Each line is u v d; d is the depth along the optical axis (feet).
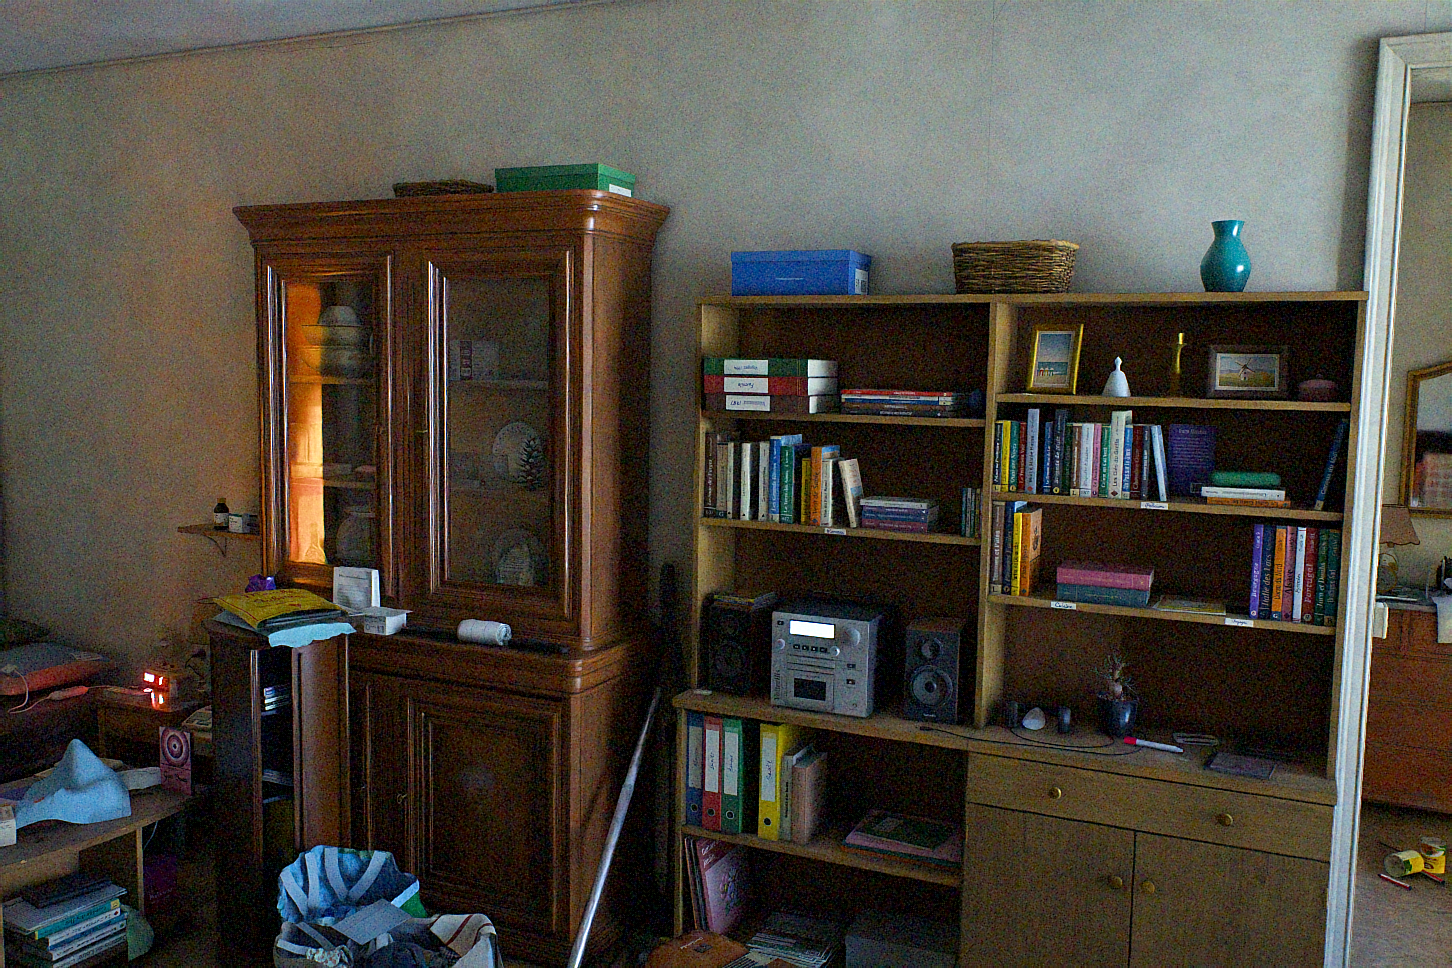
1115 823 9.514
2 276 16.293
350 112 13.620
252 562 14.799
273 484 12.853
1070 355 10.073
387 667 11.937
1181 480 9.966
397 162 13.404
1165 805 9.345
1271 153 9.765
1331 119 9.568
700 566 11.299
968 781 9.986
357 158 13.631
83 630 16.183
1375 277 9.458
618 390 11.680
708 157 11.833
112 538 15.804
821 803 11.196
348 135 13.658
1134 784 9.429
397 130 13.369
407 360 12.009
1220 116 9.900
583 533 11.323
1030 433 9.939
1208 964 9.306
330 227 12.216
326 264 12.309
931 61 10.849
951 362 10.922
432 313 11.818
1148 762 9.482
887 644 10.935
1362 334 8.826
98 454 15.788
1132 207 10.239
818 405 10.827
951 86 10.792
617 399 11.673
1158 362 10.186
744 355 11.766
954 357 10.907
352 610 11.888
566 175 11.505
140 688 14.505
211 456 14.944
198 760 14.250
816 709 10.672
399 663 11.857
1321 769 9.387
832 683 10.578
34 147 15.829
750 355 11.740
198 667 15.333
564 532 11.361
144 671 15.752
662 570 12.035
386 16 12.928
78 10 12.906
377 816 12.175
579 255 11.092
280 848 11.495
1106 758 9.562
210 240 14.663
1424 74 9.413
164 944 11.761
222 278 14.631
